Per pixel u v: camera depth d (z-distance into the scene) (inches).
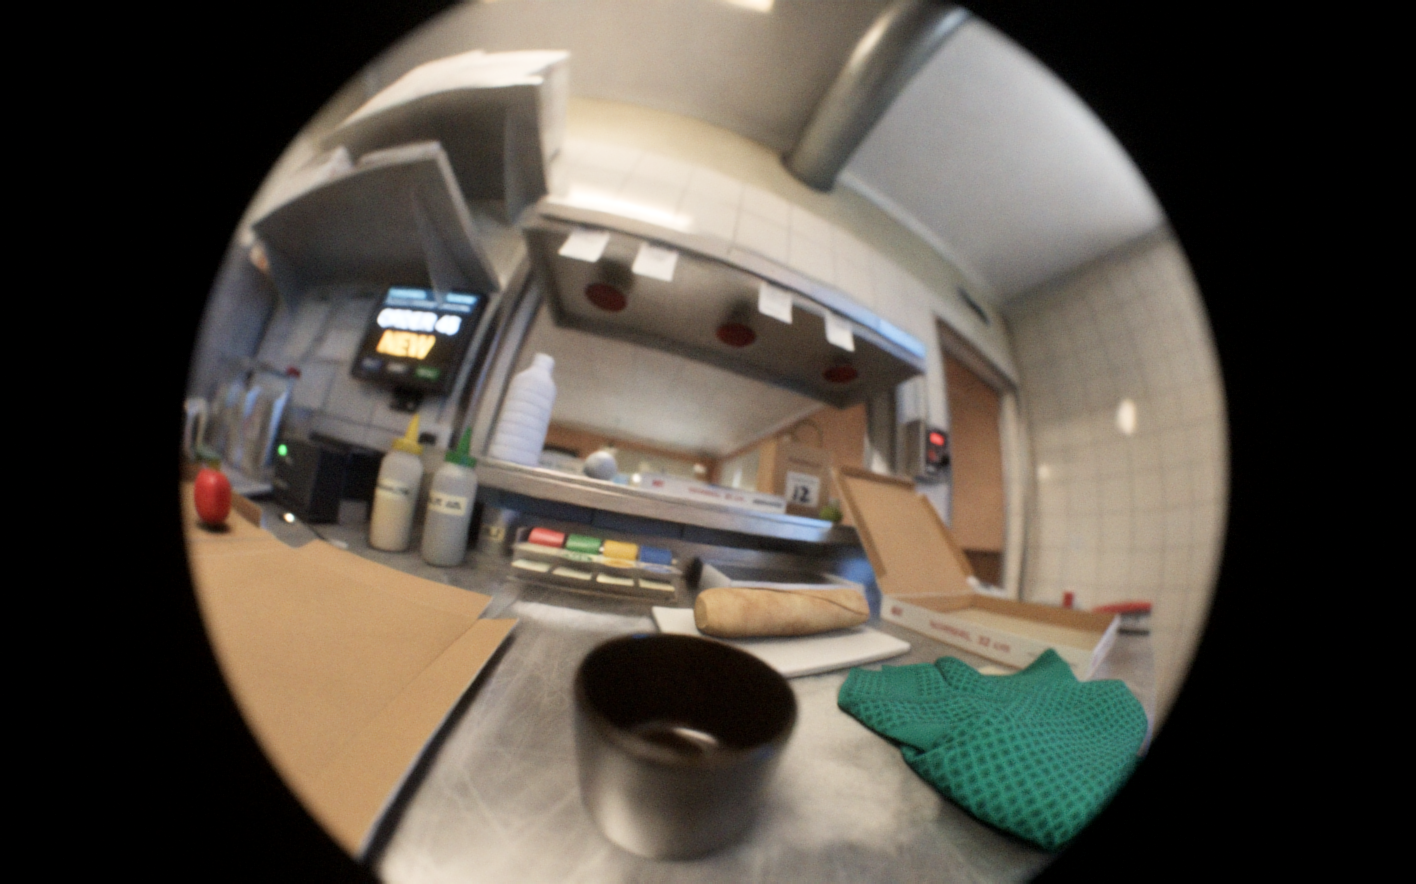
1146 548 19.07
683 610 13.58
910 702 6.09
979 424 65.62
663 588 14.43
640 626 11.69
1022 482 48.29
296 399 14.24
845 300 25.77
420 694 3.78
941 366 39.46
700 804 2.35
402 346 16.69
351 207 8.65
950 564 21.69
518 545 13.95
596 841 2.36
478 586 11.16
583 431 294.28
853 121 24.61
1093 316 31.59
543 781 3.26
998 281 49.72
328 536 8.52
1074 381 38.94
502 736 3.96
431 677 4.47
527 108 13.11
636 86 28.38
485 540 16.37
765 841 2.70
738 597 11.02
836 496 123.88
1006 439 53.57
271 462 9.04
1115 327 26.23
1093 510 33.06
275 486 7.39
